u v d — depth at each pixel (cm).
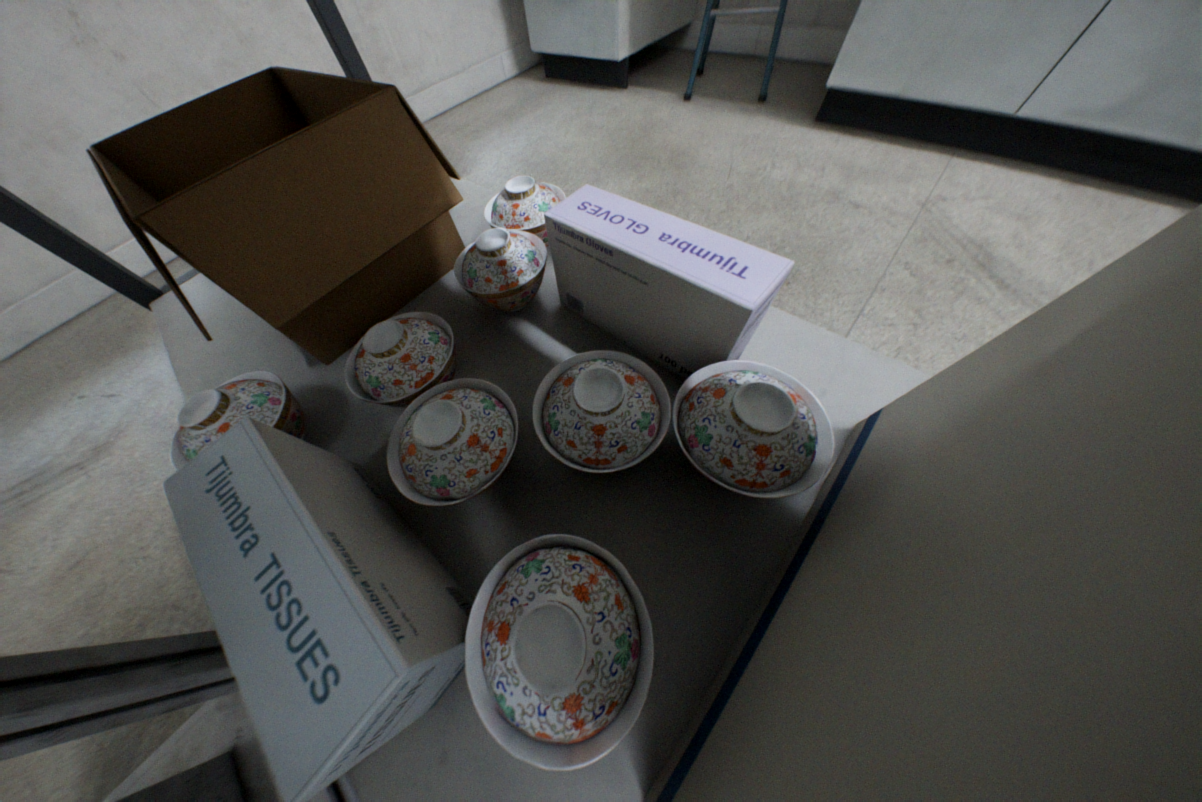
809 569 19.7
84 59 76.8
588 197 30.8
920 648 10.3
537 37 134.0
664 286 25.8
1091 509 8.5
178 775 24.1
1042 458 10.7
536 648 16.7
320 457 26.3
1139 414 8.8
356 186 30.5
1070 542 8.4
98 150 37.3
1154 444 8.0
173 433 67.4
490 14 137.6
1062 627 7.5
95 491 62.3
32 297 89.1
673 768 18.2
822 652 14.1
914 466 17.0
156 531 56.2
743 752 14.3
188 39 86.9
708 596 23.6
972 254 65.6
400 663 13.9
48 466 67.3
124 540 56.1
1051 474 10.1
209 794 24.6
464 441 23.7
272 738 13.1
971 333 56.4
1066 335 13.1
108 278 48.9
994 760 7.0
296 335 35.7
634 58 150.5
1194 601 5.8
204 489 19.6
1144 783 5.1
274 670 14.3
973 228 69.3
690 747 18.2
